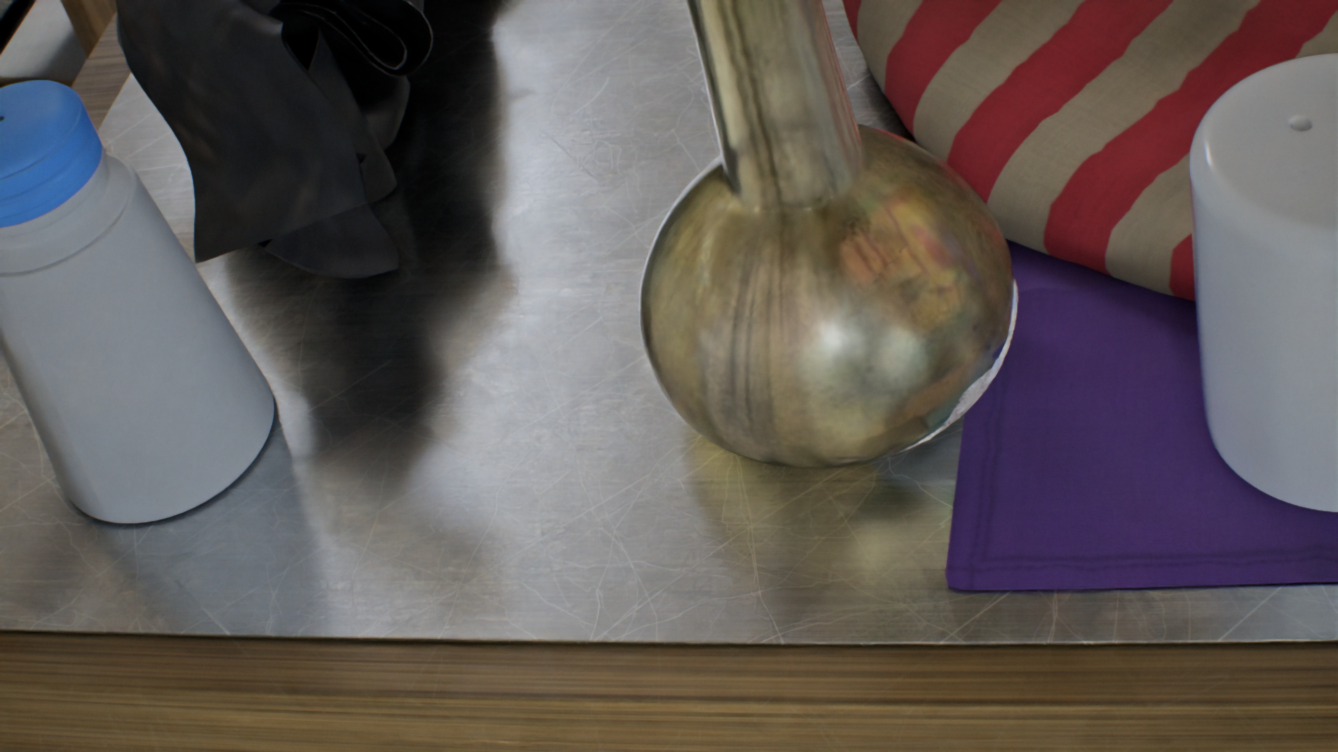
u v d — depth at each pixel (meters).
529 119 0.609
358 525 0.504
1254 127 0.412
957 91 0.544
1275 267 0.395
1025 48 0.546
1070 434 0.473
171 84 0.527
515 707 0.458
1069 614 0.438
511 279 0.558
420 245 0.577
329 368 0.548
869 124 0.572
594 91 0.612
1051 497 0.461
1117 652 0.430
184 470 0.512
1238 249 0.401
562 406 0.518
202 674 0.482
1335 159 0.400
